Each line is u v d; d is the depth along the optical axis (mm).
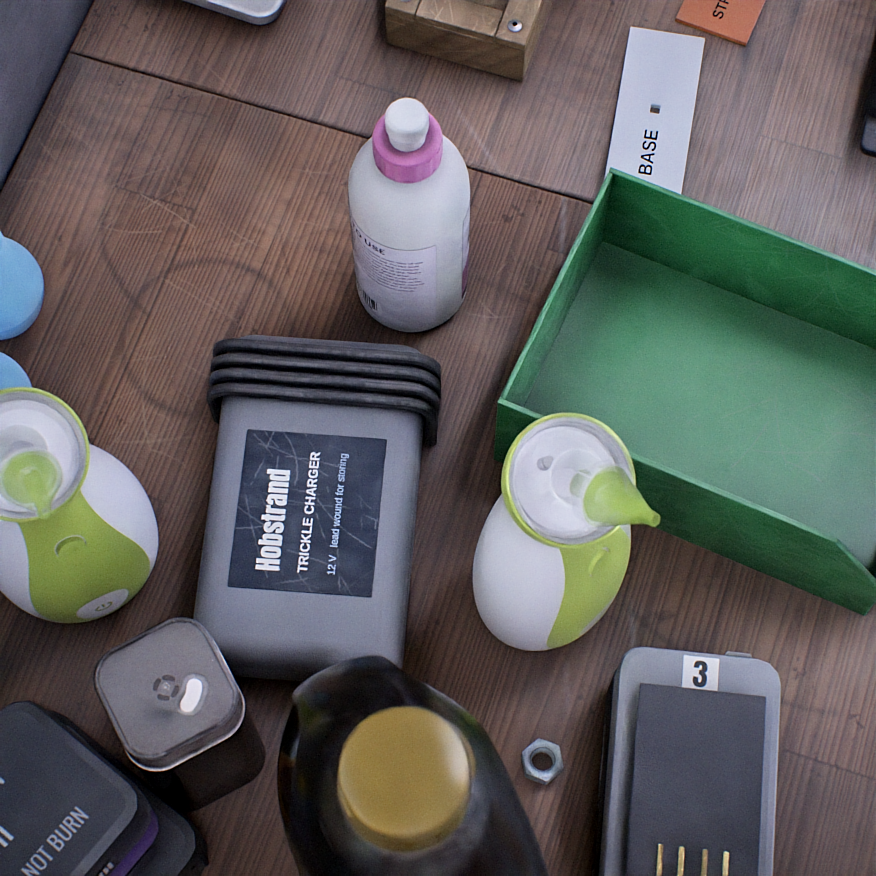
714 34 1014
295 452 870
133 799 735
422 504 909
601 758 847
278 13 1009
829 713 869
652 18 1018
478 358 940
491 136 990
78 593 819
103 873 739
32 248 964
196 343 943
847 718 868
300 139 989
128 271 959
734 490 908
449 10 978
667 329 941
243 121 993
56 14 986
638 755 788
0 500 747
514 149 987
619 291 950
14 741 743
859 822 849
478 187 978
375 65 1007
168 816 805
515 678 876
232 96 1000
